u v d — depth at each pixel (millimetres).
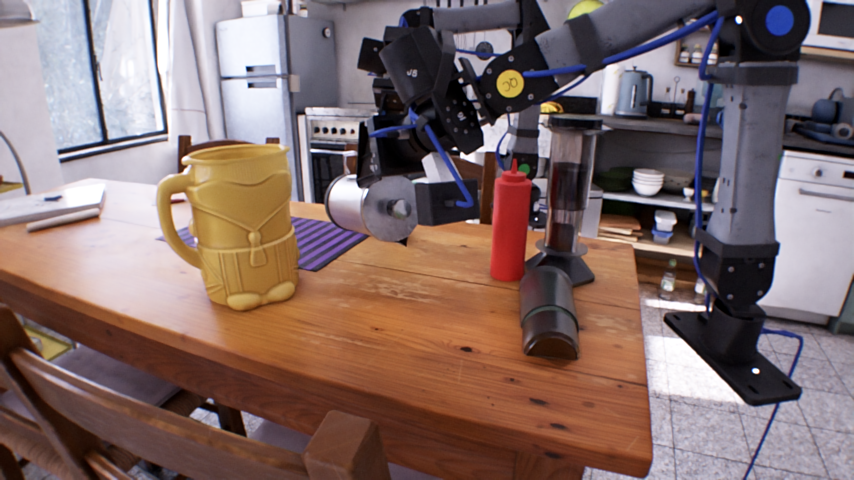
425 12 837
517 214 668
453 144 461
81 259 767
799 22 345
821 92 2069
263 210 590
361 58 851
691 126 2044
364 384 472
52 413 412
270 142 1381
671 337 1955
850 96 2016
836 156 1721
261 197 583
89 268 731
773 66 372
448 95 450
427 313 615
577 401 449
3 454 798
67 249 813
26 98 1734
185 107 2705
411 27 846
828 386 1584
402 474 680
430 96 444
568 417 427
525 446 414
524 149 948
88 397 285
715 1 350
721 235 451
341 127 2650
